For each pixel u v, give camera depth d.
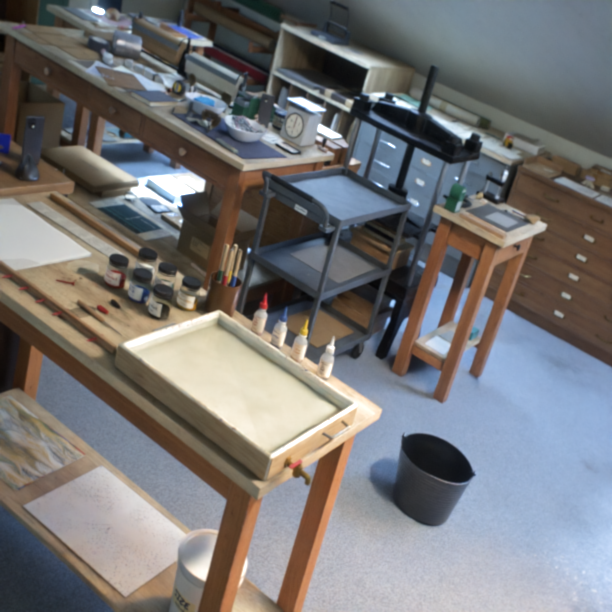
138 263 2.705
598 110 6.175
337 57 7.616
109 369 2.231
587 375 5.706
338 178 4.600
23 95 5.644
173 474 3.453
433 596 3.326
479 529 3.804
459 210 4.527
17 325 2.465
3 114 4.986
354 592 3.202
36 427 3.089
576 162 6.752
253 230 4.628
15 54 4.856
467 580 3.476
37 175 3.095
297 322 4.638
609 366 5.966
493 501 4.034
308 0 7.502
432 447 3.885
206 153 4.222
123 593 2.556
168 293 2.514
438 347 4.795
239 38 8.323
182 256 4.710
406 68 7.090
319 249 4.625
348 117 6.981
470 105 7.146
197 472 2.166
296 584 2.661
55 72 4.708
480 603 3.383
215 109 4.454
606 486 4.505
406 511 3.708
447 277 6.501
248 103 4.668
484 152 6.169
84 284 2.585
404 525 3.651
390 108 4.884
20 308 2.376
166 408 2.160
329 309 4.918
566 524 4.070
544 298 6.114
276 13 7.392
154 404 2.159
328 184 4.446
